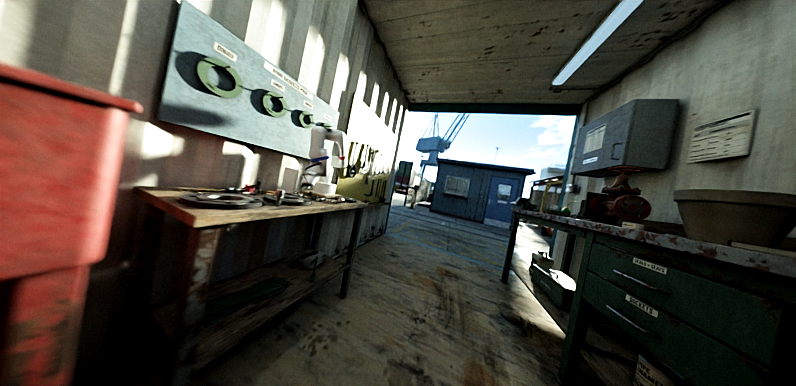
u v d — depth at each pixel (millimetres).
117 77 491
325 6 1088
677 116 1125
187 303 425
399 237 2853
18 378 195
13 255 177
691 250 475
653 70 1309
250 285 803
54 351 213
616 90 1654
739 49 901
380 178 2307
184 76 594
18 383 196
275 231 1047
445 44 1626
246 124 790
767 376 351
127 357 558
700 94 1004
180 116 602
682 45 1168
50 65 422
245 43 732
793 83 709
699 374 440
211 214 429
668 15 1092
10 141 167
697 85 1026
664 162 1105
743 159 815
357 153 1684
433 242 2944
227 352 723
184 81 596
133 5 493
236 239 882
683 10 1057
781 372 545
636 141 1159
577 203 1883
